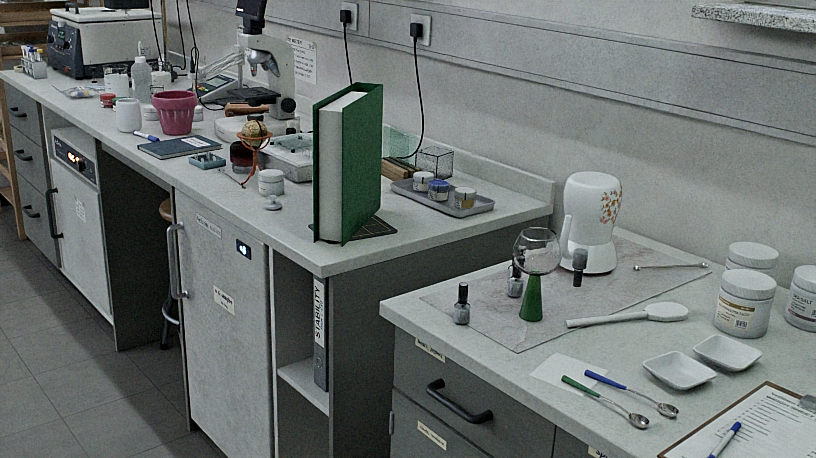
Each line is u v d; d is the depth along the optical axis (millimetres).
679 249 1898
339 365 1837
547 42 2025
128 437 2619
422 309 1545
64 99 3106
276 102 2653
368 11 2569
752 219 1739
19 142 3601
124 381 2928
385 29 2520
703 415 1240
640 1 1846
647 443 1168
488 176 2300
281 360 2061
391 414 1665
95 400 2809
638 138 1925
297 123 2656
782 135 1604
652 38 1801
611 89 1903
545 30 2023
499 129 2282
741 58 1638
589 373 1329
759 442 1170
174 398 2837
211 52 3583
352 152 1799
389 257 1834
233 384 2292
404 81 2570
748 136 1708
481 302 1574
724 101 1686
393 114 2648
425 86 2495
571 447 1283
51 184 3386
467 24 2234
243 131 2172
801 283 1498
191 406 2597
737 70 1650
